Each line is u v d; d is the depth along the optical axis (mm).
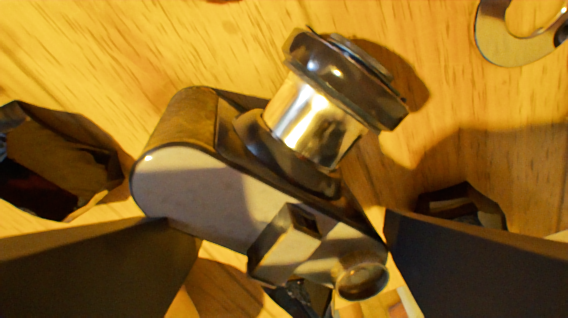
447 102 139
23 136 107
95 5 104
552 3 119
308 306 165
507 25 122
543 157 165
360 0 111
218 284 201
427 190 170
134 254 68
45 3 102
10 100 119
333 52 79
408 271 90
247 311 223
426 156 156
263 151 90
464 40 124
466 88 136
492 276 59
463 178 168
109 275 61
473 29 119
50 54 111
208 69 120
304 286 162
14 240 52
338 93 80
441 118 144
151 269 75
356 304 342
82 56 113
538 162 166
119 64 116
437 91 136
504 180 172
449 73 131
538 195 182
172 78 121
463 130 149
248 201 83
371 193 167
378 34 119
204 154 74
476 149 157
